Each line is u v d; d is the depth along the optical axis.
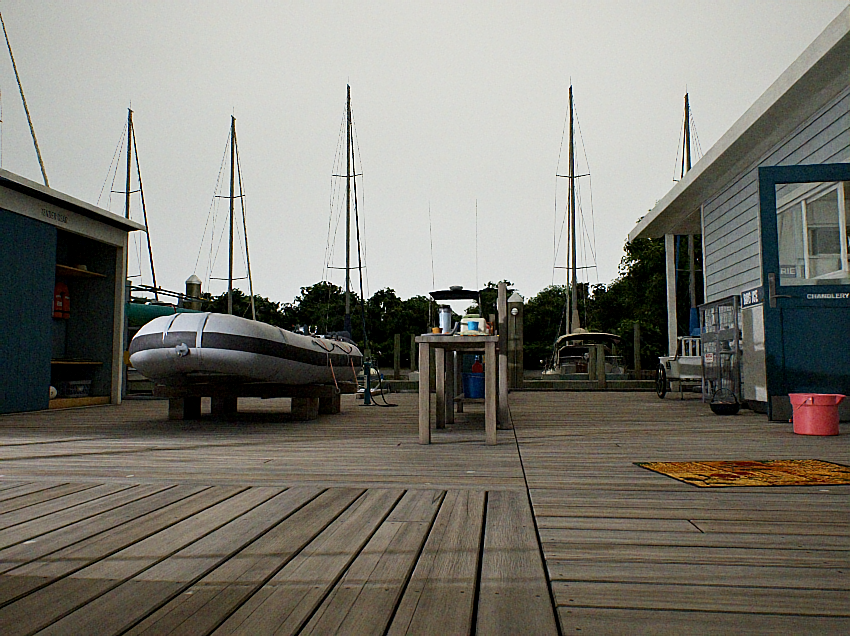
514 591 1.269
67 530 1.760
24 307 6.389
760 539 1.651
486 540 1.645
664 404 7.690
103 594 1.274
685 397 9.502
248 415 6.063
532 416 5.851
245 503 2.106
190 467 2.871
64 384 7.496
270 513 1.956
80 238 8.171
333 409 6.239
